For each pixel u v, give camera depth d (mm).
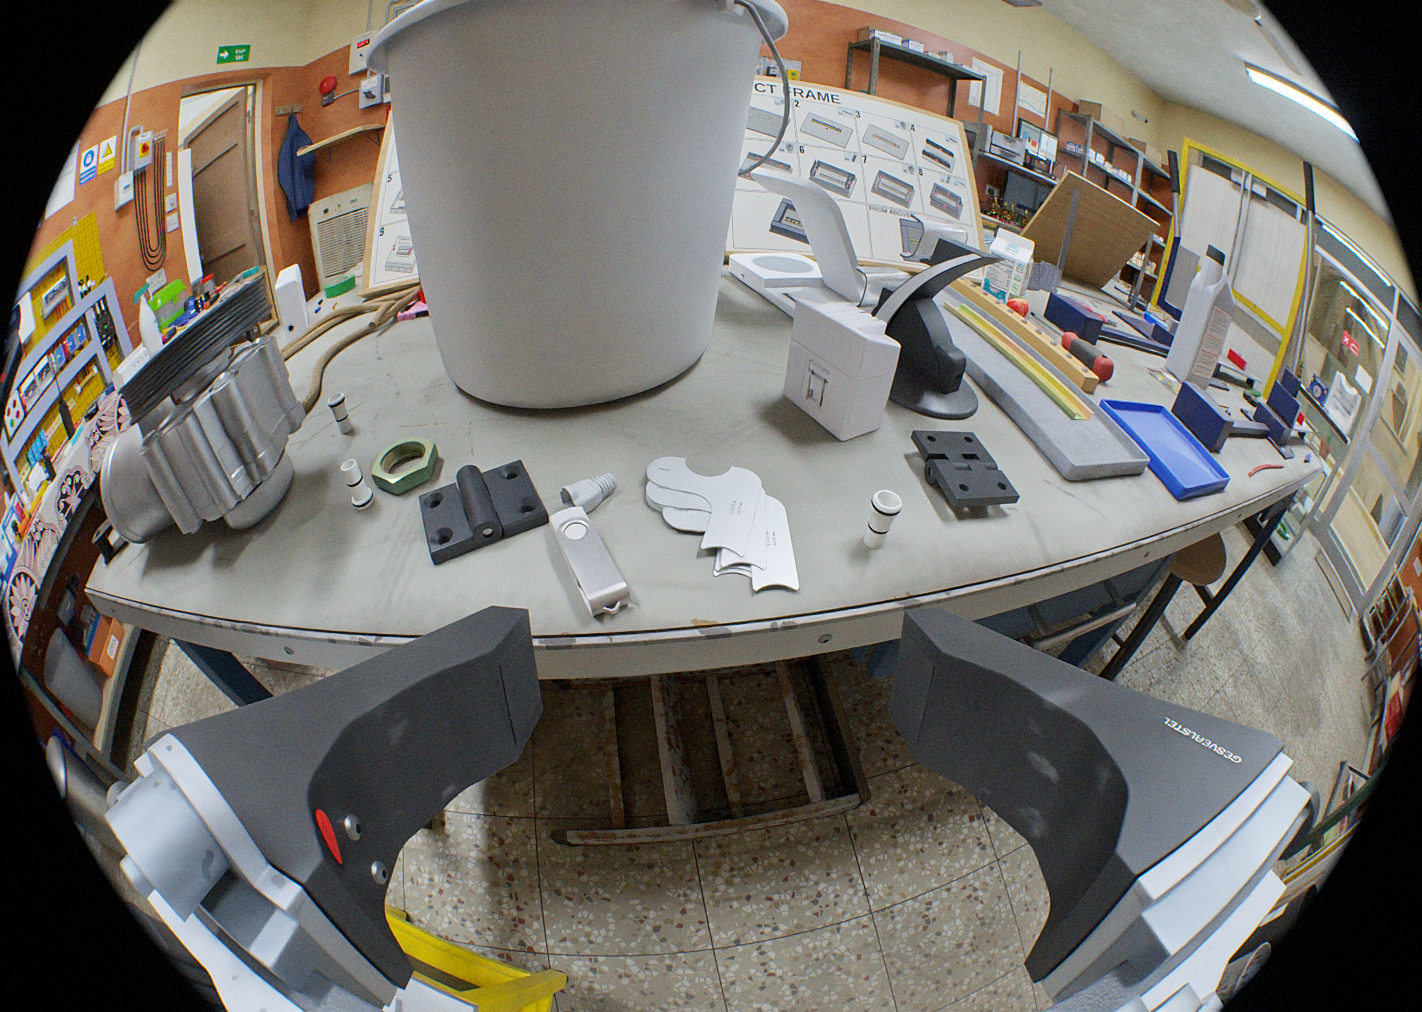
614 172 218
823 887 684
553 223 227
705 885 689
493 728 76
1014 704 63
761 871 715
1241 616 1085
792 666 1070
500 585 212
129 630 525
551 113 183
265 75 1045
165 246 841
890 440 319
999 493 260
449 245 233
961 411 348
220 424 164
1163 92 1832
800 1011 467
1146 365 570
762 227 606
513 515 236
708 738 937
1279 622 1007
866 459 301
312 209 1939
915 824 776
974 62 2183
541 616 202
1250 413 539
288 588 188
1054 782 51
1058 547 249
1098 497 289
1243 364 683
